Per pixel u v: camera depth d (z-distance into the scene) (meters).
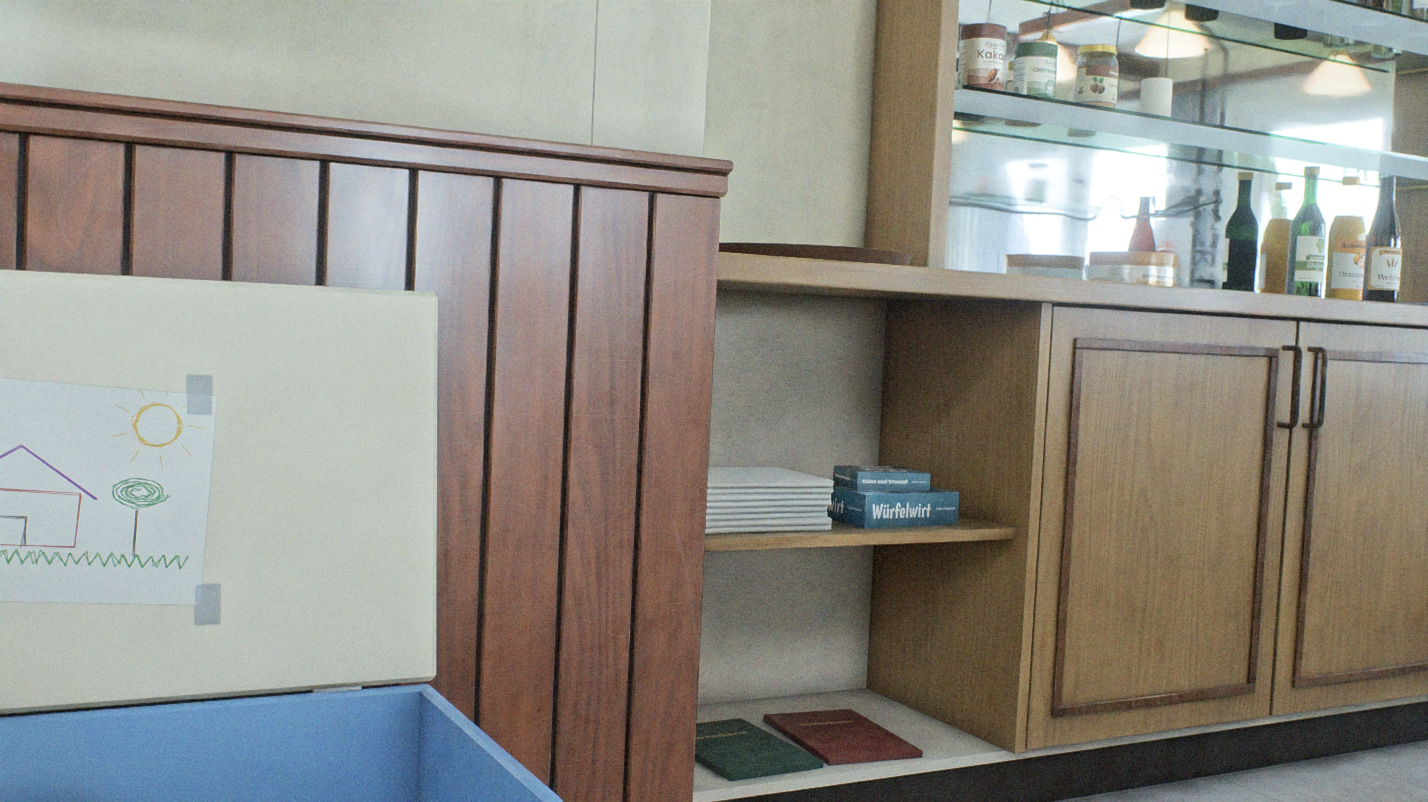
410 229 1.537
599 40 1.636
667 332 1.685
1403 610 2.728
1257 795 2.487
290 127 1.449
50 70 1.366
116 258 1.391
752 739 2.255
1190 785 2.528
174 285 1.389
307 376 1.448
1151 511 2.385
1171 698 2.432
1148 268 2.644
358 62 1.507
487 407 1.594
